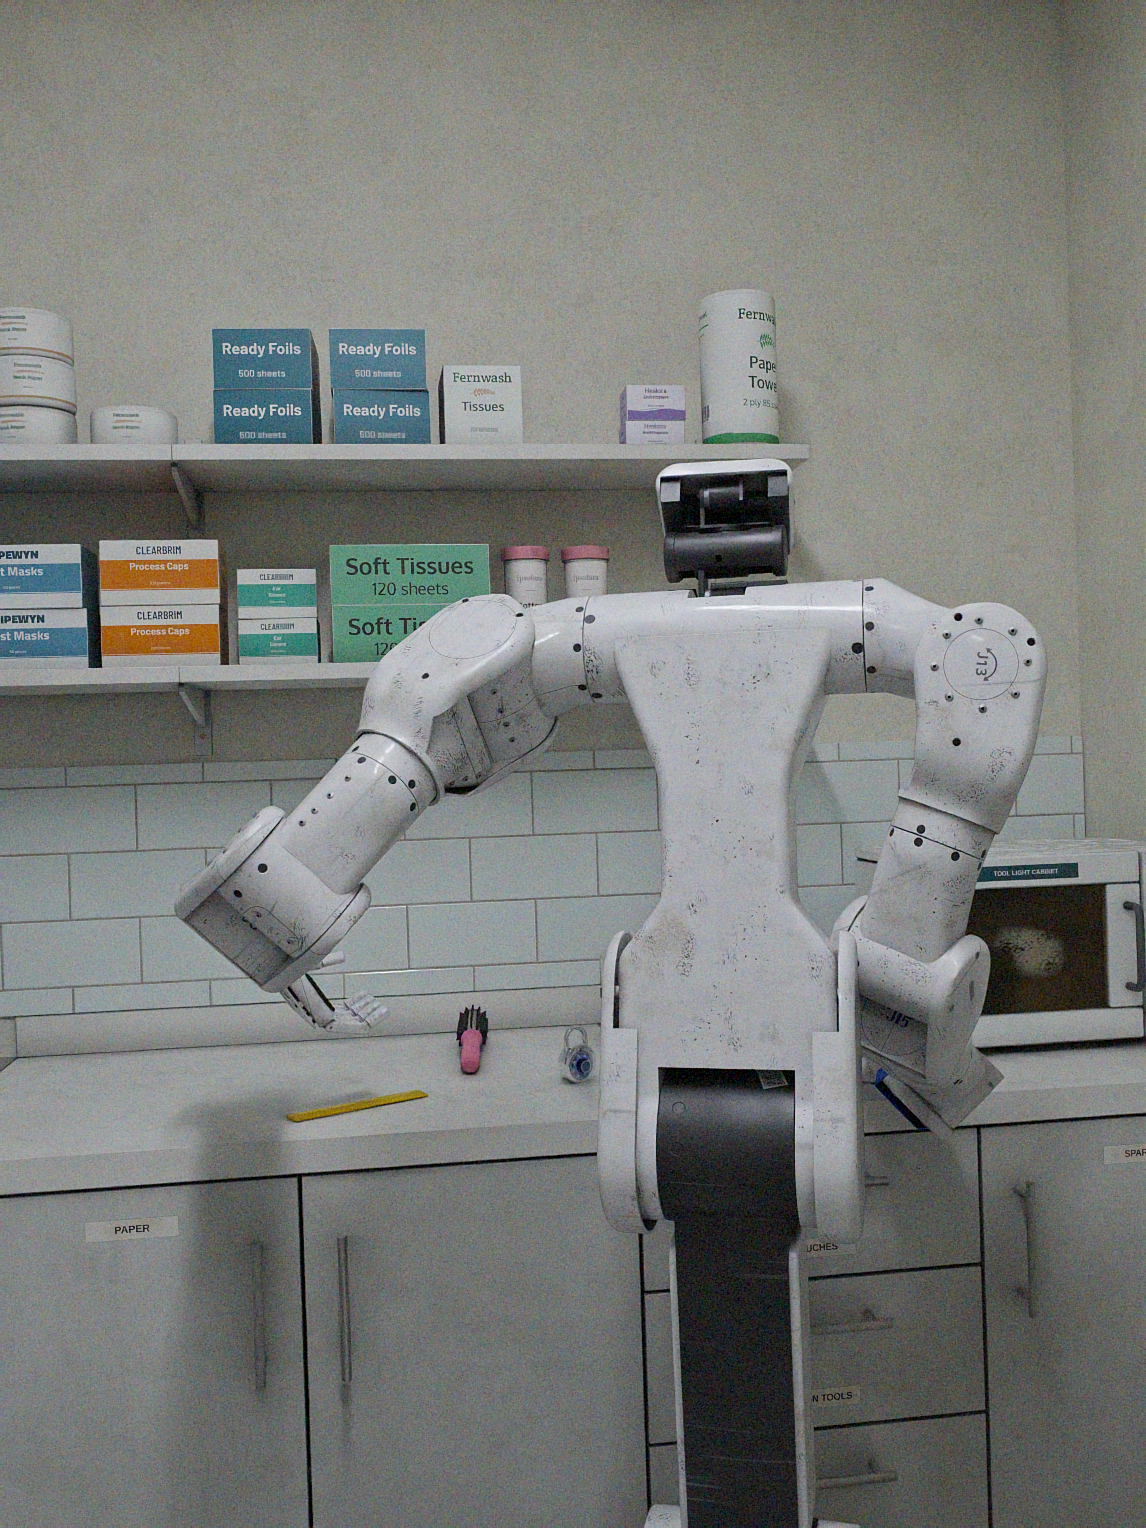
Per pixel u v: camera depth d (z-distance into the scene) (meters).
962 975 1.189
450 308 2.156
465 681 1.210
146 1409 1.543
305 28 2.124
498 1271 1.598
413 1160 1.579
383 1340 1.579
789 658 1.206
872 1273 1.666
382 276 2.141
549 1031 2.127
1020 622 1.147
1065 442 2.297
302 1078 1.861
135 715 2.091
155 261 2.094
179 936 2.093
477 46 2.161
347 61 2.133
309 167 2.126
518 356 2.171
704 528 1.276
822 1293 1.651
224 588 2.000
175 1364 1.548
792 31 2.231
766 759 1.201
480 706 1.249
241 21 2.111
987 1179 1.680
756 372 2.003
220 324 2.108
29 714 2.070
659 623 1.239
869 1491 1.660
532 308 2.174
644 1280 1.622
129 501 2.090
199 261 2.103
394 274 2.144
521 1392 1.602
